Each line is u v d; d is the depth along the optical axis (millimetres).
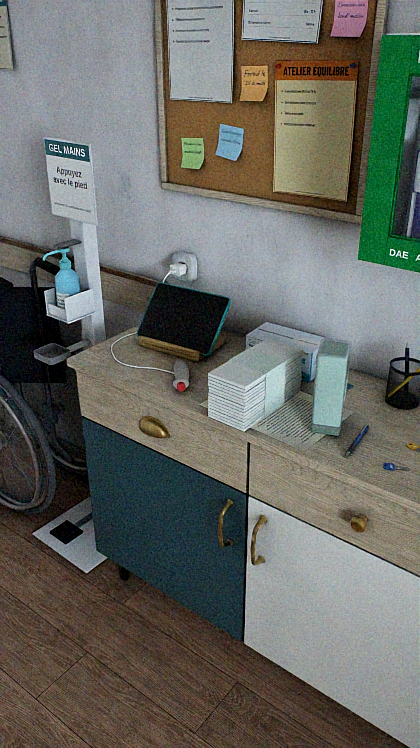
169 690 1819
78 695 1806
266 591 1637
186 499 1698
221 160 1716
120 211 2035
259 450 1461
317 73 1466
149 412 1656
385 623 1422
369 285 1598
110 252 2136
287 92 1525
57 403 2546
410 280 1527
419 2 1294
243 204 1738
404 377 1490
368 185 1285
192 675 1861
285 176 1611
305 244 1666
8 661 1903
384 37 1162
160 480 1738
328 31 1416
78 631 1997
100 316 2052
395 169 1240
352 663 1539
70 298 1911
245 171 1683
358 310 1644
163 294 1852
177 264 1914
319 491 1395
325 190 1554
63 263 1901
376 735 1702
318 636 1578
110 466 1862
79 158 1779
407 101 1183
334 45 1420
